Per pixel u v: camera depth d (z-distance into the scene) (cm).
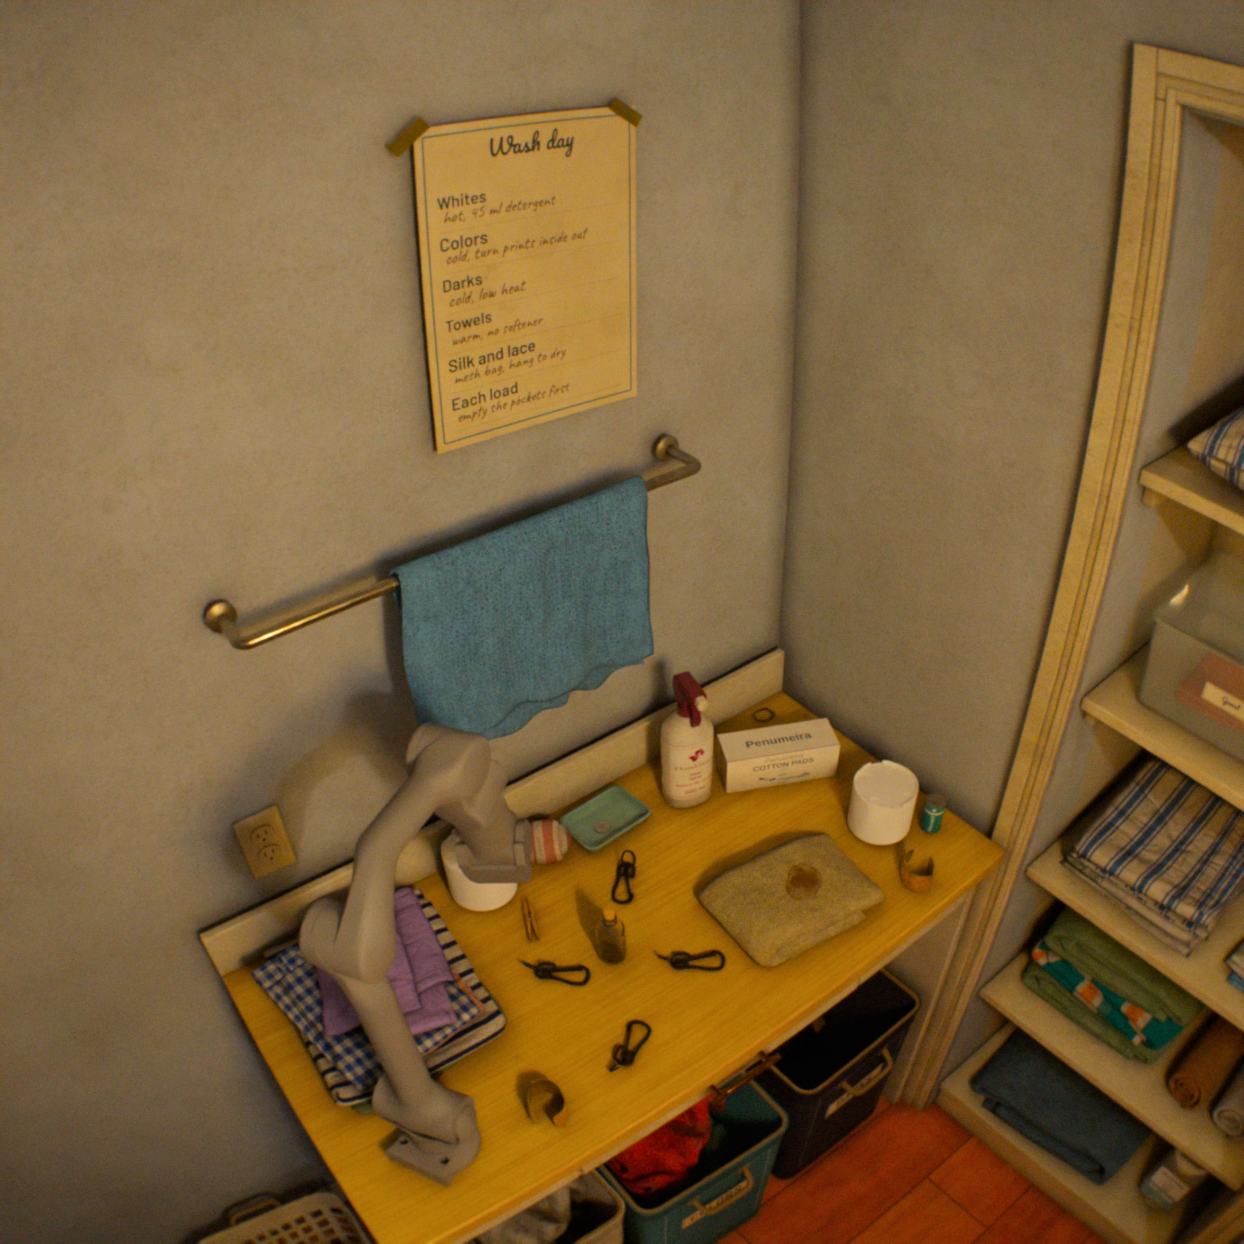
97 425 95.0
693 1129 165.1
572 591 133.1
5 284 81.5
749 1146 176.9
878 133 124.0
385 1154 111.9
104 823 115.5
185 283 94.3
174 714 116.2
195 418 102.1
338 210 101.3
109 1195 142.5
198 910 131.1
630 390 135.9
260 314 101.5
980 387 128.4
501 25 101.3
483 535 122.9
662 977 136.1
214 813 126.2
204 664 116.2
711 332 142.9
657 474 149.2
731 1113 178.2
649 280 131.9
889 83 118.6
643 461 146.3
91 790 112.4
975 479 135.2
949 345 129.9
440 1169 107.9
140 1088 137.4
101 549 101.2
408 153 102.9
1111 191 100.3
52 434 91.9
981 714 150.5
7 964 112.8
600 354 130.0
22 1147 125.6
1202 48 82.3
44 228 81.6
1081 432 117.8
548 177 112.8
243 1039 147.5
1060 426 120.1
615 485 132.2
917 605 153.9
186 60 82.3
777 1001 132.0
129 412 96.8
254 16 84.2
